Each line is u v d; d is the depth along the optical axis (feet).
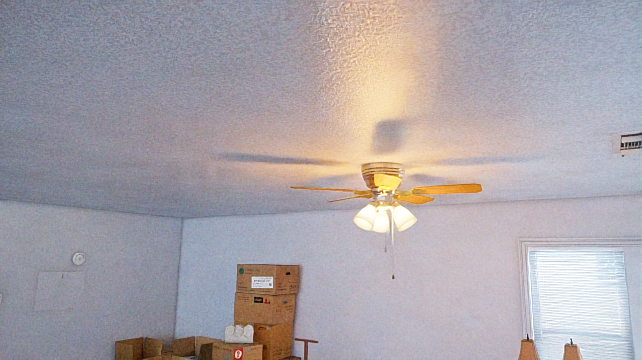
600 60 3.933
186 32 3.562
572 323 11.954
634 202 11.574
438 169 8.797
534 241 12.685
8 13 3.323
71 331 16.370
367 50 3.818
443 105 5.146
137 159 8.340
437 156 7.691
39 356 15.408
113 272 17.921
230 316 18.481
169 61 4.100
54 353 15.821
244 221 18.886
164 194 13.085
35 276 15.509
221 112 5.530
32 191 12.918
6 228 14.888
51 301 15.879
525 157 7.656
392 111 5.385
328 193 12.323
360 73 4.295
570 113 5.349
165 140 6.925
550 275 12.409
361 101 5.060
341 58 3.979
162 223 20.061
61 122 6.066
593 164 8.114
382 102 5.081
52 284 15.953
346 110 5.377
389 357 14.499
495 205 13.444
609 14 3.202
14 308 14.892
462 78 4.373
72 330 16.402
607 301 11.611
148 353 18.204
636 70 4.125
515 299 12.742
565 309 12.095
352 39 3.630
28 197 14.332
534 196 12.235
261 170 9.201
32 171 9.749
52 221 16.128
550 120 5.627
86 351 16.766
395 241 15.018
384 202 8.341
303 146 7.155
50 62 4.164
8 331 14.692
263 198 13.608
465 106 5.167
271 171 9.291
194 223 20.555
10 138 6.962
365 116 5.592
